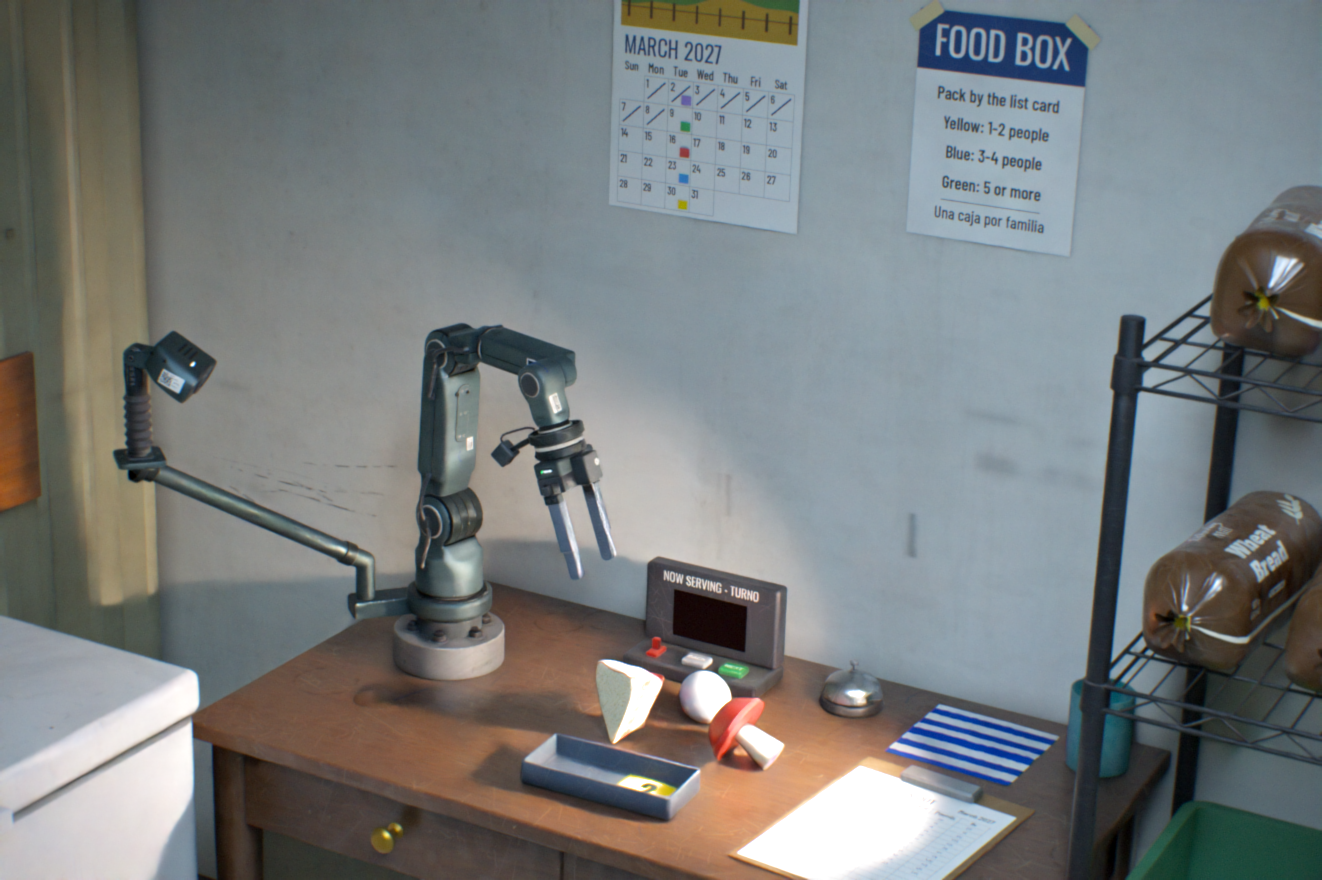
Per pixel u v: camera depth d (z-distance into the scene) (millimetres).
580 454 2887
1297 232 2407
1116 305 2865
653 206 3142
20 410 3394
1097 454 2929
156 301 3624
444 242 3329
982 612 3067
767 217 3063
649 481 3267
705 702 2980
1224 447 2814
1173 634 2520
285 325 3512
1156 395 2871
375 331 3432
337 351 3476
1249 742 2451
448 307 3356
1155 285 2834
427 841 2877
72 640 2957
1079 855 2582
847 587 3157
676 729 2998
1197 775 2979
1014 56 2840
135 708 2792
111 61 3471
